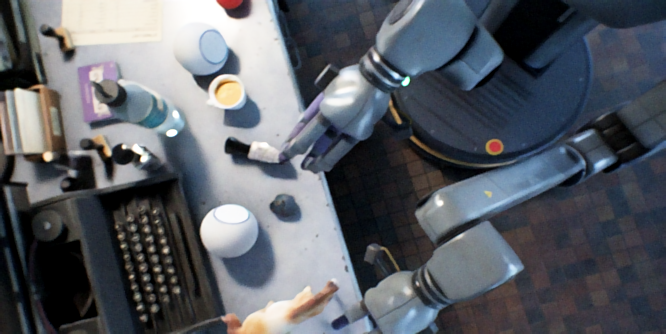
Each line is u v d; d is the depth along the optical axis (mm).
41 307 675
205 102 838
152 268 761
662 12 560
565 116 1229
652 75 1464
